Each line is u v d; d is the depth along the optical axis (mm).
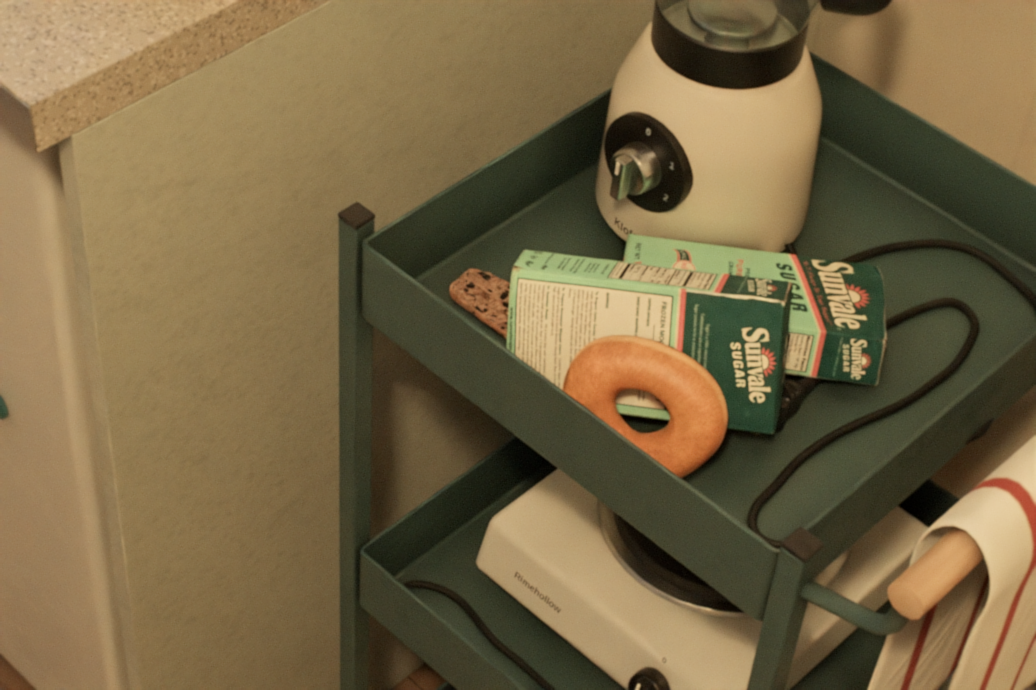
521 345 1287
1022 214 1429
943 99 1537
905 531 1600
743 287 1255
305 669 1865
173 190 1352
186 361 1467
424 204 1358
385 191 1537
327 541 1765
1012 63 1472
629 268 1279
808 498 1282
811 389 1350
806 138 1367
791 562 1156
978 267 1444
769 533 1260
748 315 1245
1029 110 1483
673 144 1342
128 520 1523
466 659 1514
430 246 1391
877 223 1471
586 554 1564
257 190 1419
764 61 1315
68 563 1702
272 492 1653
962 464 1723
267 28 1332
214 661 1734
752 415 1268
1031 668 1346
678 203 1365
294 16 1346
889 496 1261
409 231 1361
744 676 1493
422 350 1338
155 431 1486
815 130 1377
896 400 1347
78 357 1496
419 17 1448
